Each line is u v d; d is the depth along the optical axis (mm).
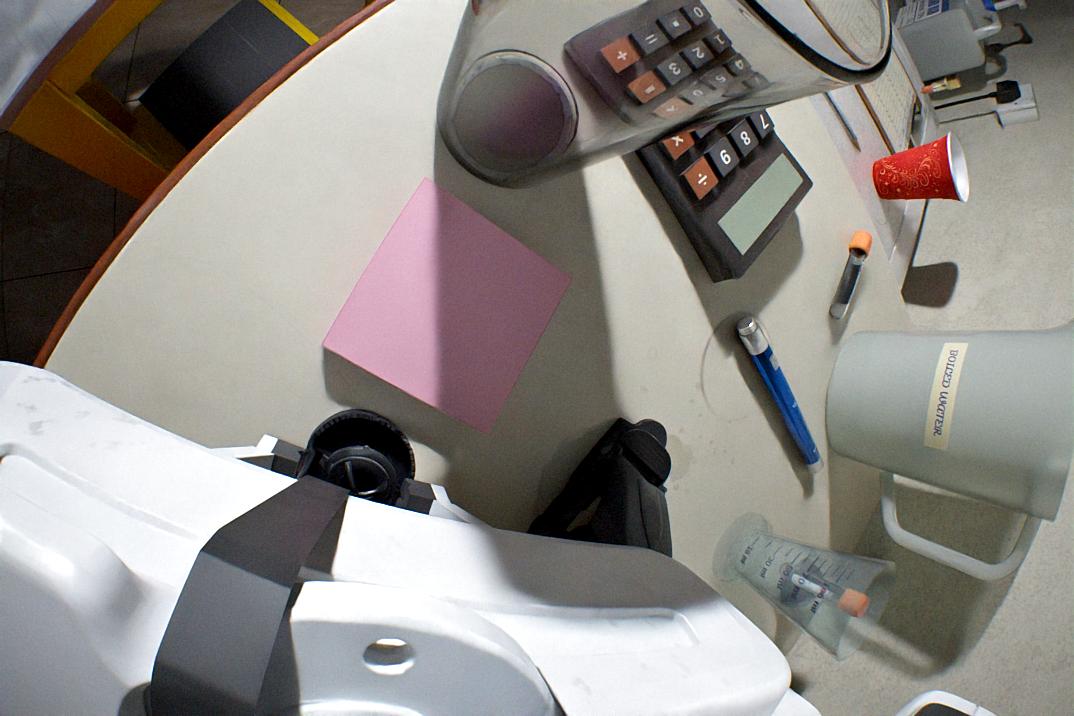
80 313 123
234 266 151
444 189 184
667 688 58
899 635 246
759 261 258
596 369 213
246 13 604
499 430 194
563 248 205
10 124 123
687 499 239
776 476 272
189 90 576
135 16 172
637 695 55
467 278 178
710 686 59
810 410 285
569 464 208
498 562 92
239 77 611
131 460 62
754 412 259
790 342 272
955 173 369
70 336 121
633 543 162
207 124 595
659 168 213
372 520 90
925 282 488
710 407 243
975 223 459
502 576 86
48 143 165
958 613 215
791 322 272
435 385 173
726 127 230
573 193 207
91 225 730
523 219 198
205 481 71
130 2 159
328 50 162
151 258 137
